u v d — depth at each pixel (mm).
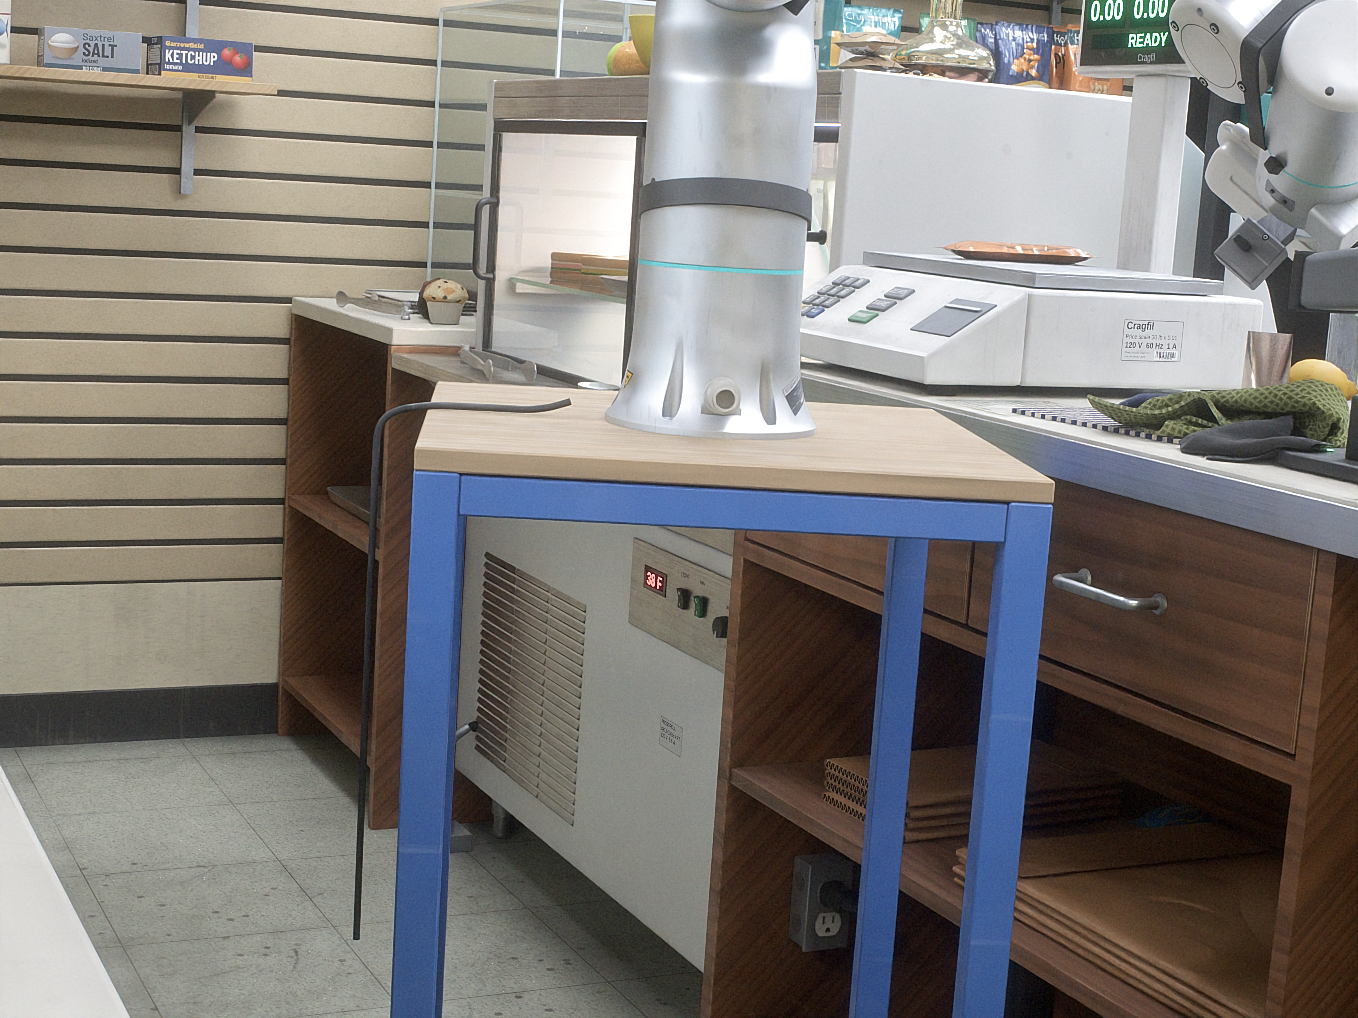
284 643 4020
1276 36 1595
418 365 3272
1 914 579
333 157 3930
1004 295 2029
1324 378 2050
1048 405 1982
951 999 2563
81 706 3901
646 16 2905
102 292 3793
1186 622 1651
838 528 1409
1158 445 1717
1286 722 1549
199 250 3854
